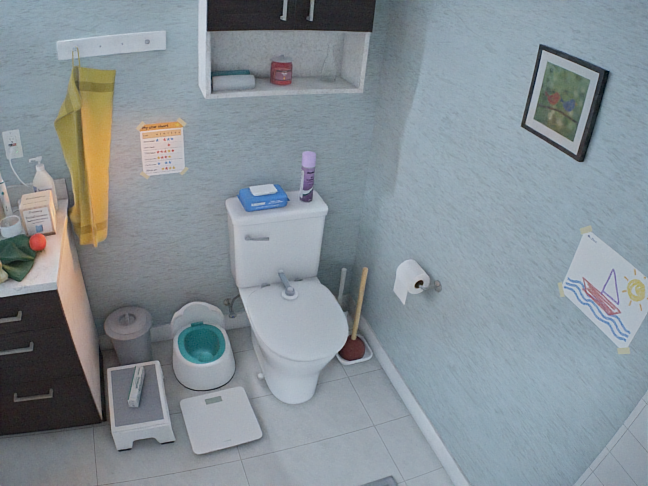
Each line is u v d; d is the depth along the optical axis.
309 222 2.053
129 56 1.606
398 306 2.150
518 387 1.436
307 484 1.798
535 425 1.368
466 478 1.747
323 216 2.063
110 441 1.850
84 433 1.860
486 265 1.533
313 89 1.741
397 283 1.892
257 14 1.495
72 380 1.635
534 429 1.373
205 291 2.318
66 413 1.713
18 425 1.659
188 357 2.103
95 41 1.514
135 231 2.008
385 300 2.265
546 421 1.320
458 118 1.560
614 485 1.052
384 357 2.322
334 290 2.619
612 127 0.995
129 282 2.135
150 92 1.711
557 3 1.063
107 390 2.073
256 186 2.000
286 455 1.904
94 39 1.509
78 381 1.647
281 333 1.858
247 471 1.823
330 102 2.001
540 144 1.232
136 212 1.962
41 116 1.594
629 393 1.022
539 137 1.204
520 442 1.440
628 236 0.999
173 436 1.876
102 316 2.181
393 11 1.819
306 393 2.102
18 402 1.598
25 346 1.480
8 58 1.427
